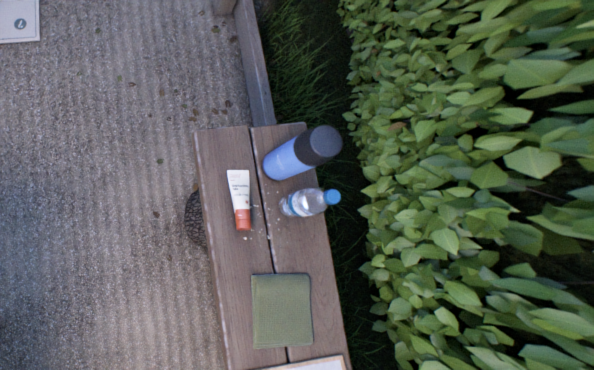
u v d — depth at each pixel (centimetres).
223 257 94.9
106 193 141.4
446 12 92.8
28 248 137.7
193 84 149.4
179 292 134.7
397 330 118.0
